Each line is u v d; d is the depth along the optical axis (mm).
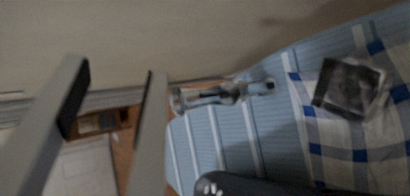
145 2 308
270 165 369
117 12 322
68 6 278
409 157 230
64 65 101
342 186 285
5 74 522
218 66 1071
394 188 243
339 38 268
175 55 664
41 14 283
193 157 537
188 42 549
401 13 222
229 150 439
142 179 81
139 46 508
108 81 917
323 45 284
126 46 491
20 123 81
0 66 457
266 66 351
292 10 455
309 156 314
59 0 260
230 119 426
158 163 86
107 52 510
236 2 365
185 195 587
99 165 4103
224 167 456
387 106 239
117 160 4066
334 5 468
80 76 101
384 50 234
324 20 579
